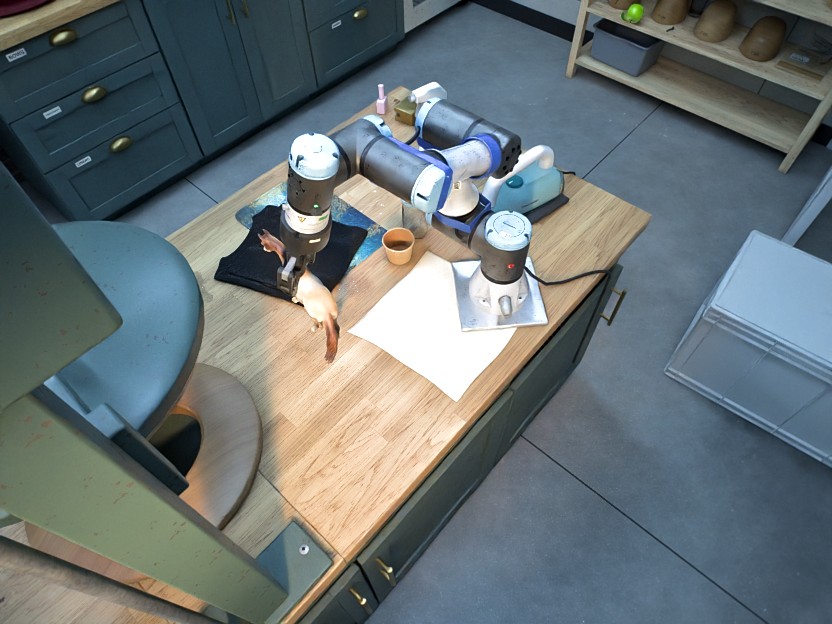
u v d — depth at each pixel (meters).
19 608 0.875
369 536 0.961
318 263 1.277
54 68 1.917
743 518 1.707
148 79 2.192
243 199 1.414
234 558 0.623
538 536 1.687
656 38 2.903
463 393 1.087
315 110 2.955
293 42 2.623
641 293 2.218
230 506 0.938
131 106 2.199
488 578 1.620
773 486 1.763
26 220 0.241
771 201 2.512
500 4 3.485
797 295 1.680
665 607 1.569
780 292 1.687
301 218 0.768
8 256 0.243
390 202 1.400
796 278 1.718
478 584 1.612
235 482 0.957
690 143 2.757
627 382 1.988
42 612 0.871
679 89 2.822
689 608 1.566
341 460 1.011
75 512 0.377
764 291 1.690
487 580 1.617
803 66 2.433
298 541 0.911
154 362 0.650
